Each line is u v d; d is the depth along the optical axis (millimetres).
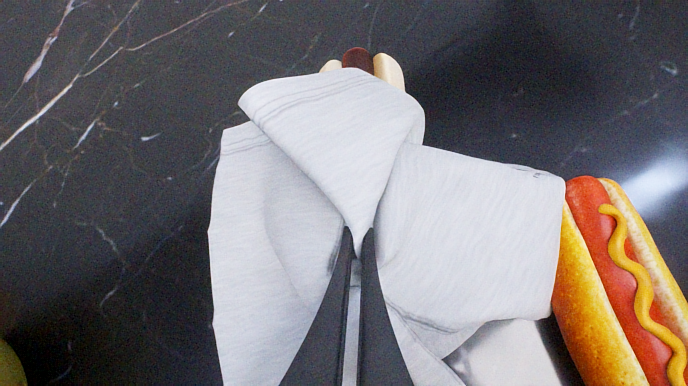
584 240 185
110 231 283
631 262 169
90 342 258
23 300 278
